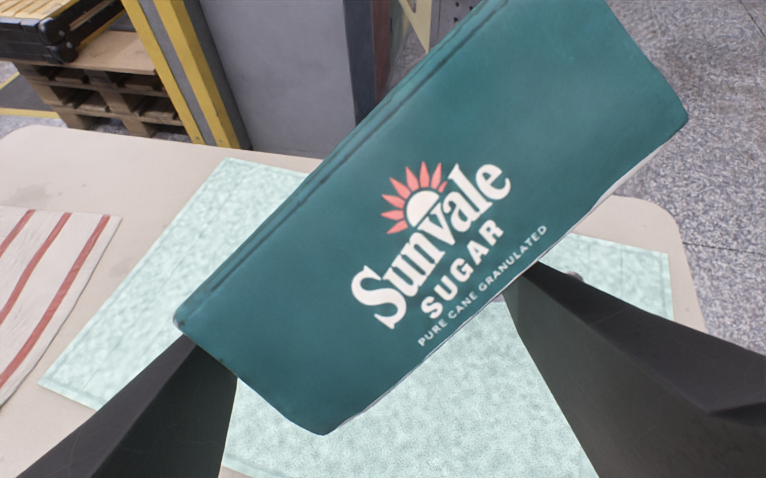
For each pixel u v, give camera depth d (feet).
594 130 0.222
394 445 1.174
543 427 1.184
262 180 1.876
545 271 0.273
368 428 1.206
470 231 0.229
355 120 4.715
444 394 1.255
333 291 0.234
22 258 1.677
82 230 1.754
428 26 4.176
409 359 0.245
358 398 0.250
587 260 1.526
